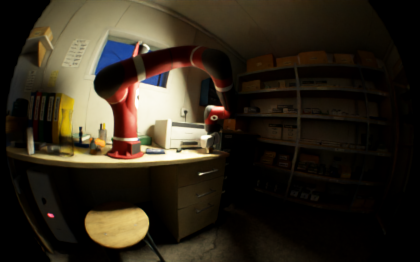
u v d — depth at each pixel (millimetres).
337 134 1065
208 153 826
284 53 1570
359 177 520
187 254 544
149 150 627
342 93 851
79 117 577
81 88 554
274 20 936
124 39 806
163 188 781
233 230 850
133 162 438
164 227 798
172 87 1190
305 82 1367
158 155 614
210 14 1051
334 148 847
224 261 496
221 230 852
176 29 1092
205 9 963
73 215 295
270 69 1477
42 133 196
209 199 821
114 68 282
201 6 912
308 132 1432
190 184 689
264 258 473
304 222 765
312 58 1029
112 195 784
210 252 586
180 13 1021
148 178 1016
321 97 1242
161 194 818
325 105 1215
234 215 1089
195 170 710
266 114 1540
